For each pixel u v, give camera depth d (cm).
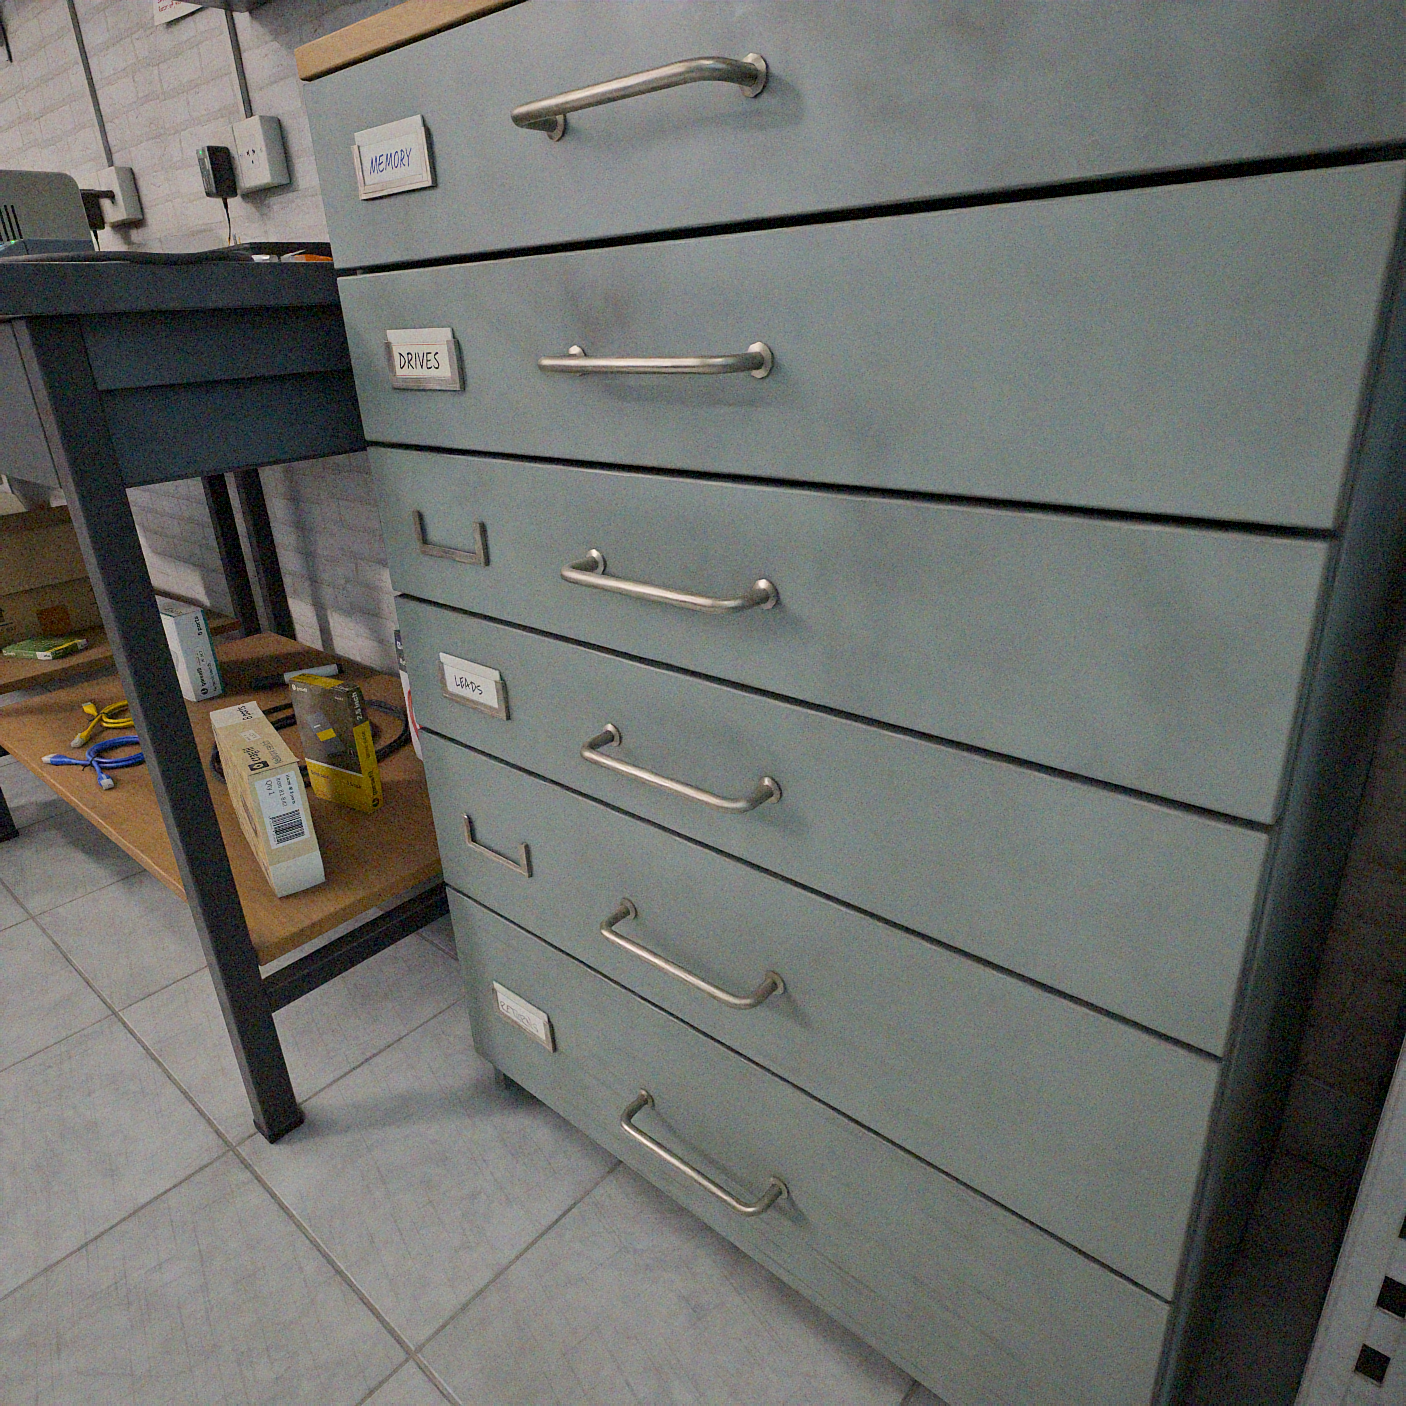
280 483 168.8
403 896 126.3
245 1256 78.4
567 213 49.5
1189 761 37.3
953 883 46.9
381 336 63.9
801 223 61.4
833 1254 63.4
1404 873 70.5
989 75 34.1
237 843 101.9
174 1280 76.7
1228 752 36.2
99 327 65.0
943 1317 58.0
